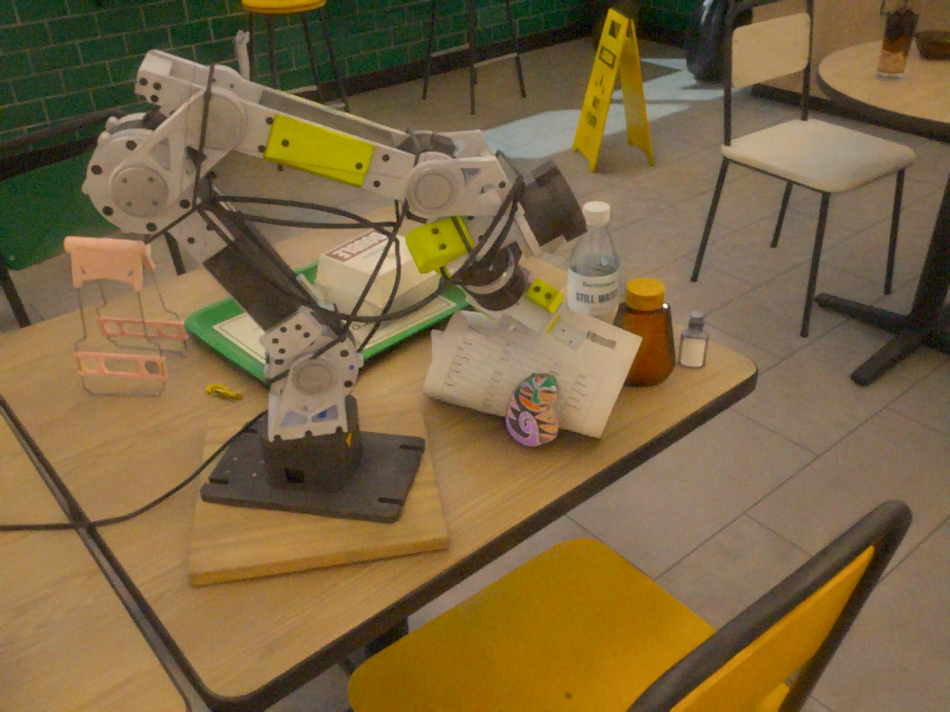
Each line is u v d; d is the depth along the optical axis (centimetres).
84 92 384.6
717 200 270.4
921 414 226.0
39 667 76.4
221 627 79.5
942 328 255.8
